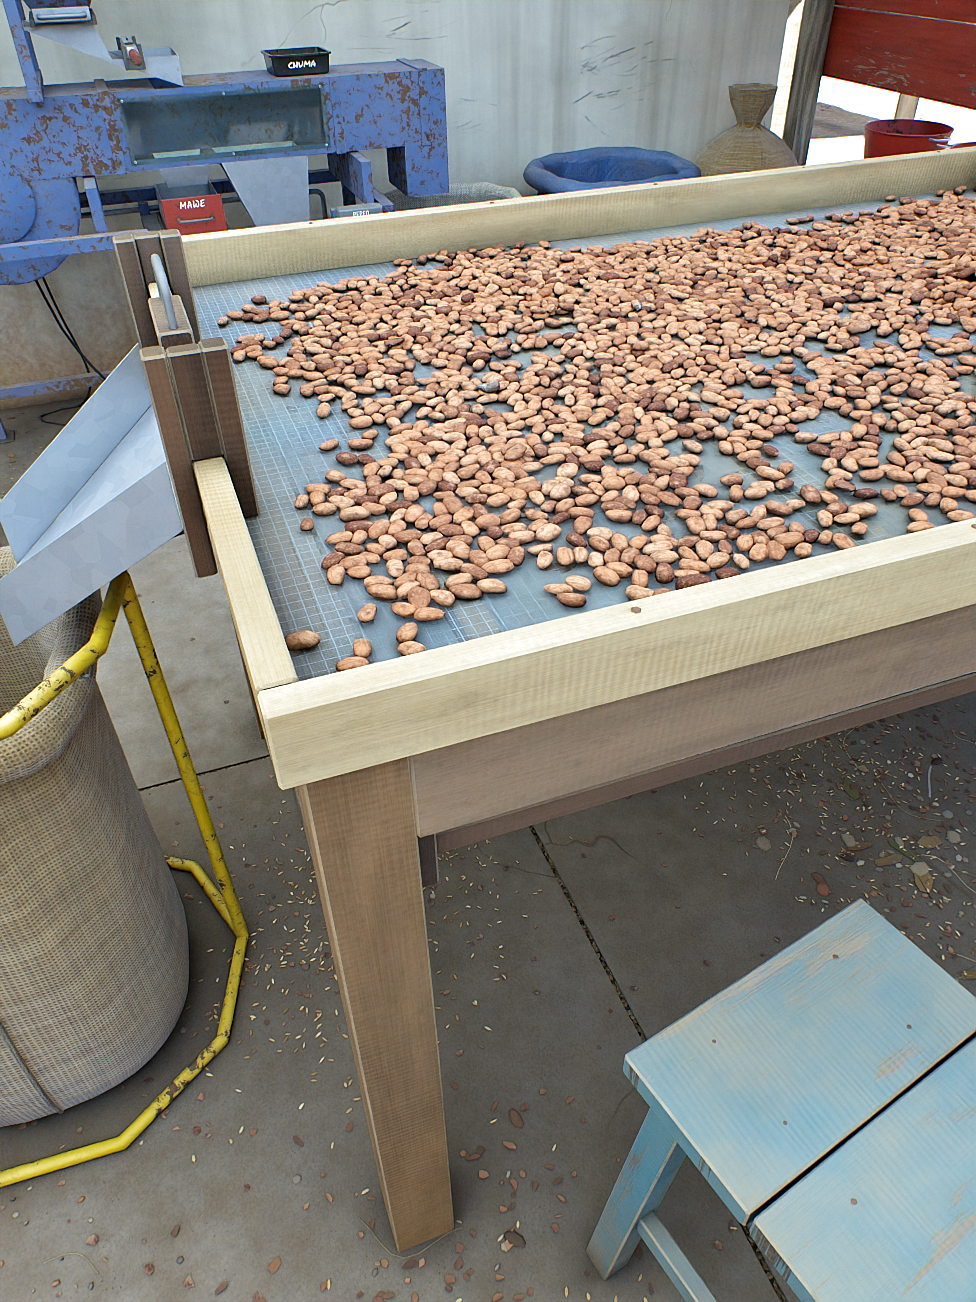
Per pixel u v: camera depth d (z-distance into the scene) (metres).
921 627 0.726
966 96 2.634
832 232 1.421
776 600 0.623
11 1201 1.130
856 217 1.483
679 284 1.257
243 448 0.773
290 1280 1.061
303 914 1.441
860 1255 0.678
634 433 0.930
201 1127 1.194
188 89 2.139
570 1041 1.276
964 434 0.901
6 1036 1.051
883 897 1.449
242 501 0.801
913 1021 0.817
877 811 1.583
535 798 0.682
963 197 1.572
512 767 0.652
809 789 1.624
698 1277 0.906
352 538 0.775
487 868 1.503
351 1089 1.229
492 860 1.515
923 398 0.965
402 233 1.355
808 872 1.488
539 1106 1.208
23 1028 1.061
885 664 0.738
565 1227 1.099
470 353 1.078
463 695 0.573
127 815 1.111
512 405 0.971
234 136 2.383
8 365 2.813
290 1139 1.181
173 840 1.557
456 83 2.793
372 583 0.723
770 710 0.720
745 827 1.561
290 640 0.666
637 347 1.066
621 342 1.097
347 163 2.385
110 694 1.844
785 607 0.631
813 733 0.816
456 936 1.406
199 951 1.393
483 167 2.961
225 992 1.340
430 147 2.392
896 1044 0.800
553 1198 1.123
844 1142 0.753
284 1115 1.204
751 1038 0.806
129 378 1.011
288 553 0.770
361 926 0.697
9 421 2.813
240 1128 1.192
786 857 1.511
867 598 0.656
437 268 1.317
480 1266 1.069
